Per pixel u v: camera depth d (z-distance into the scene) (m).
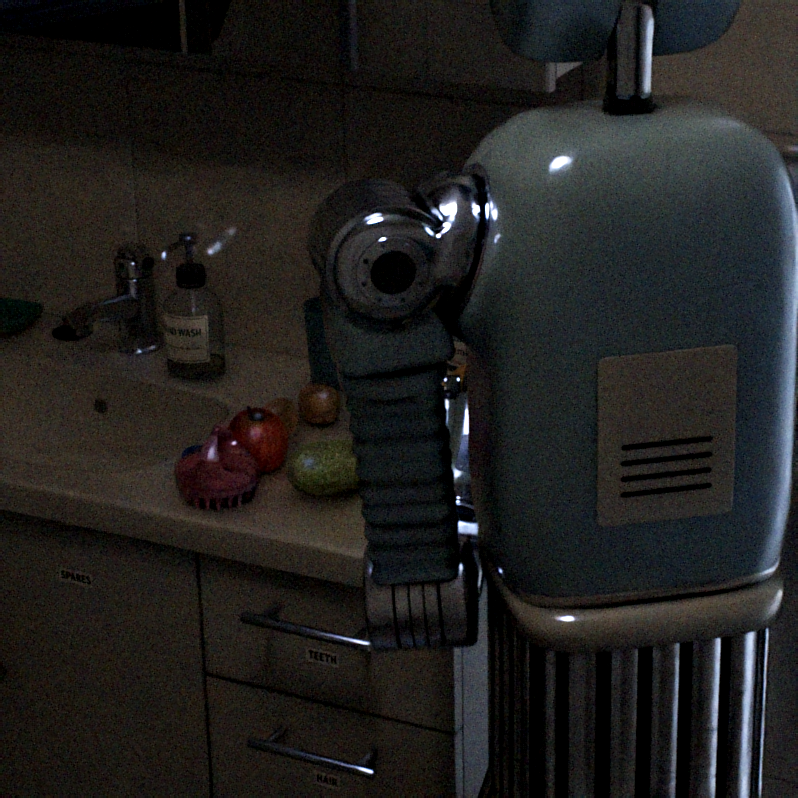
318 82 2.655
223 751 2.491
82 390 2.787
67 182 2.875
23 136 2.881
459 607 1.822
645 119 1.678
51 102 2.841
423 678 2.326
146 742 2.540
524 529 1.726
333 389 2.585
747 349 1.694
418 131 2.615
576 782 1.796
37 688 2.588
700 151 1.651
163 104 2.764
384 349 1.705
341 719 2.397
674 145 1.650
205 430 2.709
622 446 1.697
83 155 2.848
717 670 1.778
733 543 1.753
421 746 2.360
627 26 1.671
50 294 2.955
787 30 2.370
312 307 2.702
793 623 2.624
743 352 1.694
